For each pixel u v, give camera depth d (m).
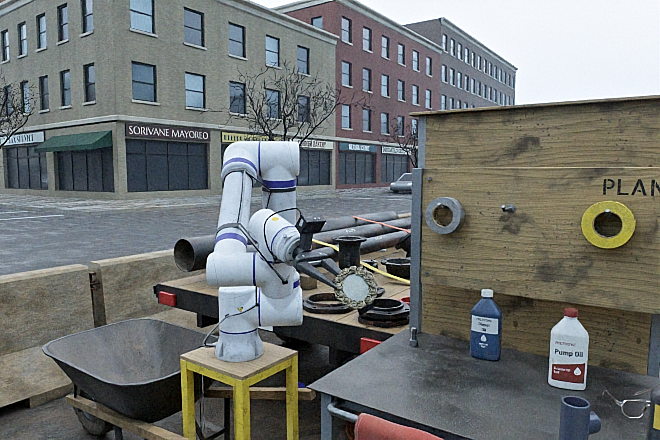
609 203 1.398
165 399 2.106
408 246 3.919
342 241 3.147
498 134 1.828
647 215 1.413
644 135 1.556
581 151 1.668
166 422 2.860
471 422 1.199
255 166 1.780
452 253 1.776
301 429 2.788
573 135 1.679
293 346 4.138
